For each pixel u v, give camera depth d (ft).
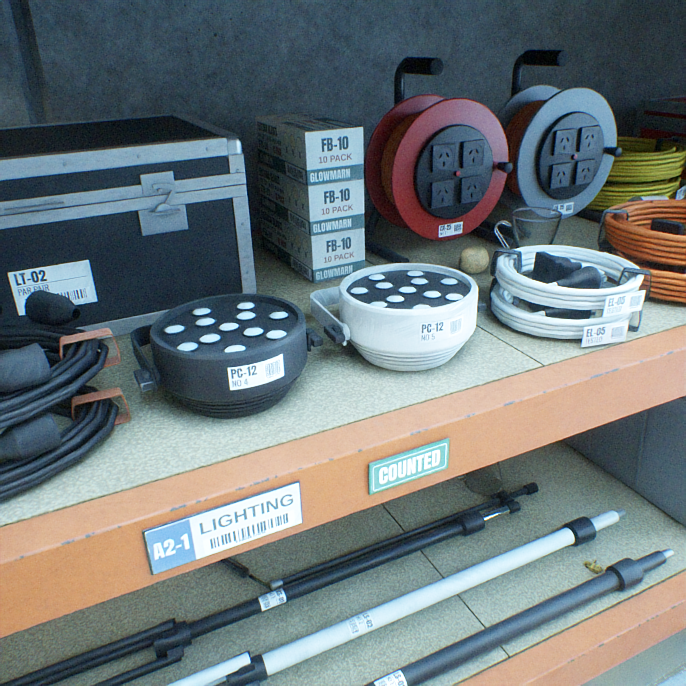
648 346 2.791
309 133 3.267
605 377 2.609
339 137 3.342
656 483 4.383
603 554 4.077
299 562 4.101
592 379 2.577
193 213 2.997
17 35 3.837
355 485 2.234
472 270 3.607
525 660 3.420
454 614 3.701
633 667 4.782
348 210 3.528
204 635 3.628
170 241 3.001
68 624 3.727
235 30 4.311
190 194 2.951
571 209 4.305
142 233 2.922
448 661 3.299
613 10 5.567
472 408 2.389
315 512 2.201
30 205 2.682
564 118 3.955
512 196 4.453
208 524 2.009
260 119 3.831
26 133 3.315
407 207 3.746
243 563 4.109
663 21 5.849
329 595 3.855
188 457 2.172
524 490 4.532
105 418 2.320
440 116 3.614
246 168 4.703
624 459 4.597
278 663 3.324
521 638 3.543
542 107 3.893
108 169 2.765
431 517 4.435
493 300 3.057
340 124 3.476
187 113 4.380
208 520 2.003
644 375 2.719
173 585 3.964
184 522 1.966
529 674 3.346
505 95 5.423
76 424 2.199
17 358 1.873
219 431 2.307
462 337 2.583
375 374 2.646
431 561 4.072
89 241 2.845
